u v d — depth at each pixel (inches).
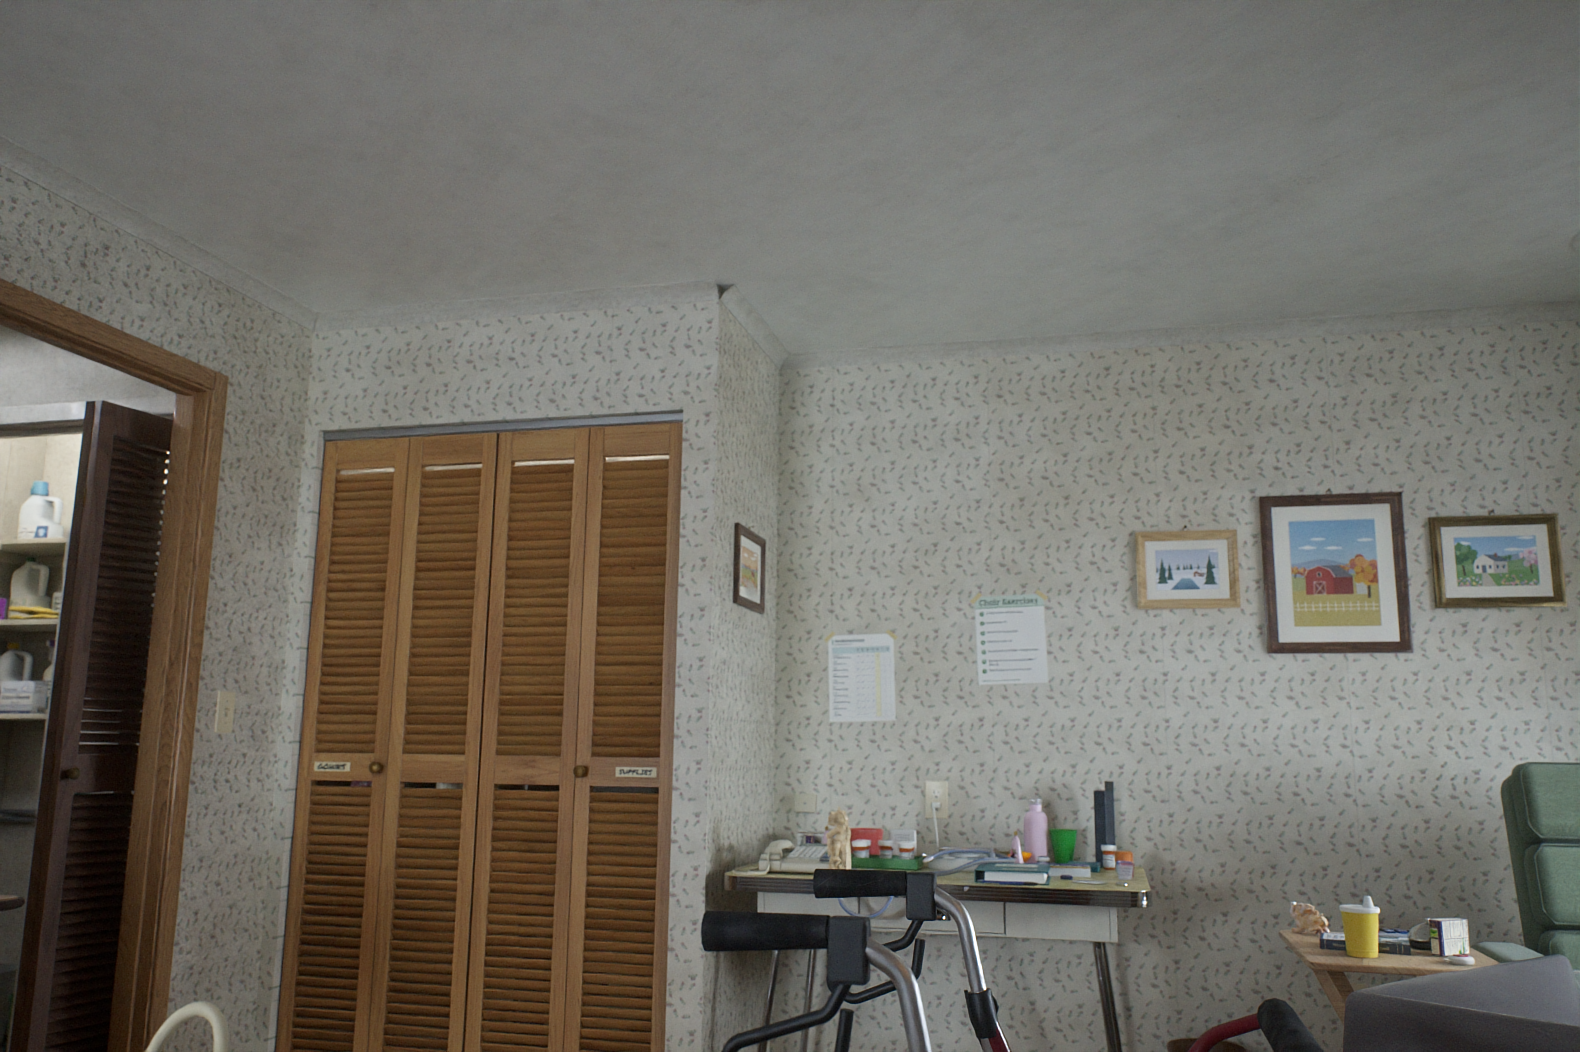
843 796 156.96
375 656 148.00
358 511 151.44
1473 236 127.37
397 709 145.22
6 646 189.43
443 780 142.24
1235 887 143.97
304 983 142.67
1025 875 124.23
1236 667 148.17
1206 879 144.88
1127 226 126.08
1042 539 156.50
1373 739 143.14
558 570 143.50
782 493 166.07
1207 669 148.93
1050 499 157.14
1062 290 143.66
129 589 137.04
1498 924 136.80
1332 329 151.88
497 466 147.64
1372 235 127.45
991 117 104.89
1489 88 99.33
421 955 139.34
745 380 152.70
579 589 142.22
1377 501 147.13
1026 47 94.45
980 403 161.57
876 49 94.99
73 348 121.42
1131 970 145.14
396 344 152.70
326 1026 141.03
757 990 149.36
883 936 152.73
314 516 151.91
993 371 161.90
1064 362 159.80
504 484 146.96
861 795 156.42
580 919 135.32
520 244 132.63
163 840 128.67
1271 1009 55.94
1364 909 101.06
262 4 90.28
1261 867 143.66
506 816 140.05
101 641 133.61
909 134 107.96
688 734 134.77
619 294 145.20
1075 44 93.96
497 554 145.57
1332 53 94.70
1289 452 151.01
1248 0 88.22
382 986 139.60
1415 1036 68.81
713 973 133.24
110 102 104.38
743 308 149.22
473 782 141.24
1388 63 95.96
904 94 101.42
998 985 148.45
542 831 139.03
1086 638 153.04
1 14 91.96
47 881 126.41
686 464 140.41
